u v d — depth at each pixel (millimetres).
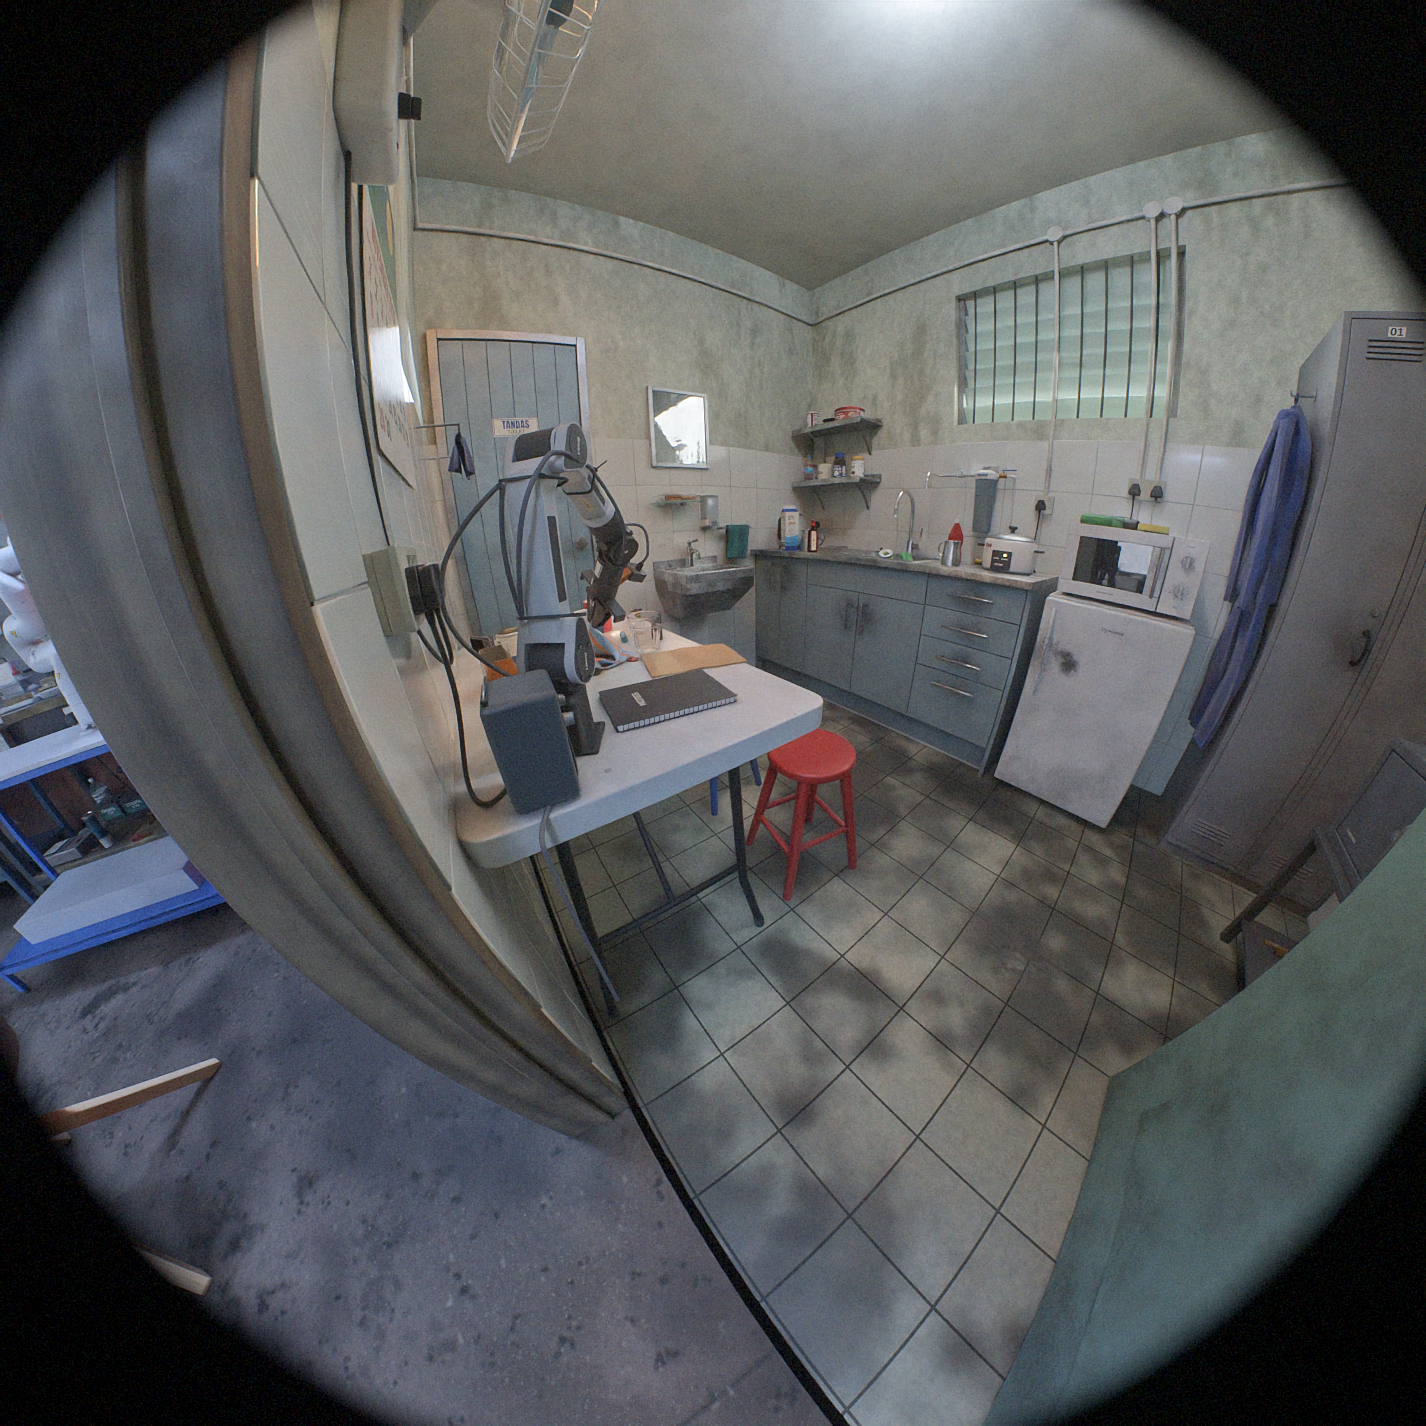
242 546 114
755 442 2070
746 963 878
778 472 2235
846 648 1970
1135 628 885
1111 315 877
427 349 1019
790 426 2166
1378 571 340
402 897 215
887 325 1608
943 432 1632
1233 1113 176
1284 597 557
